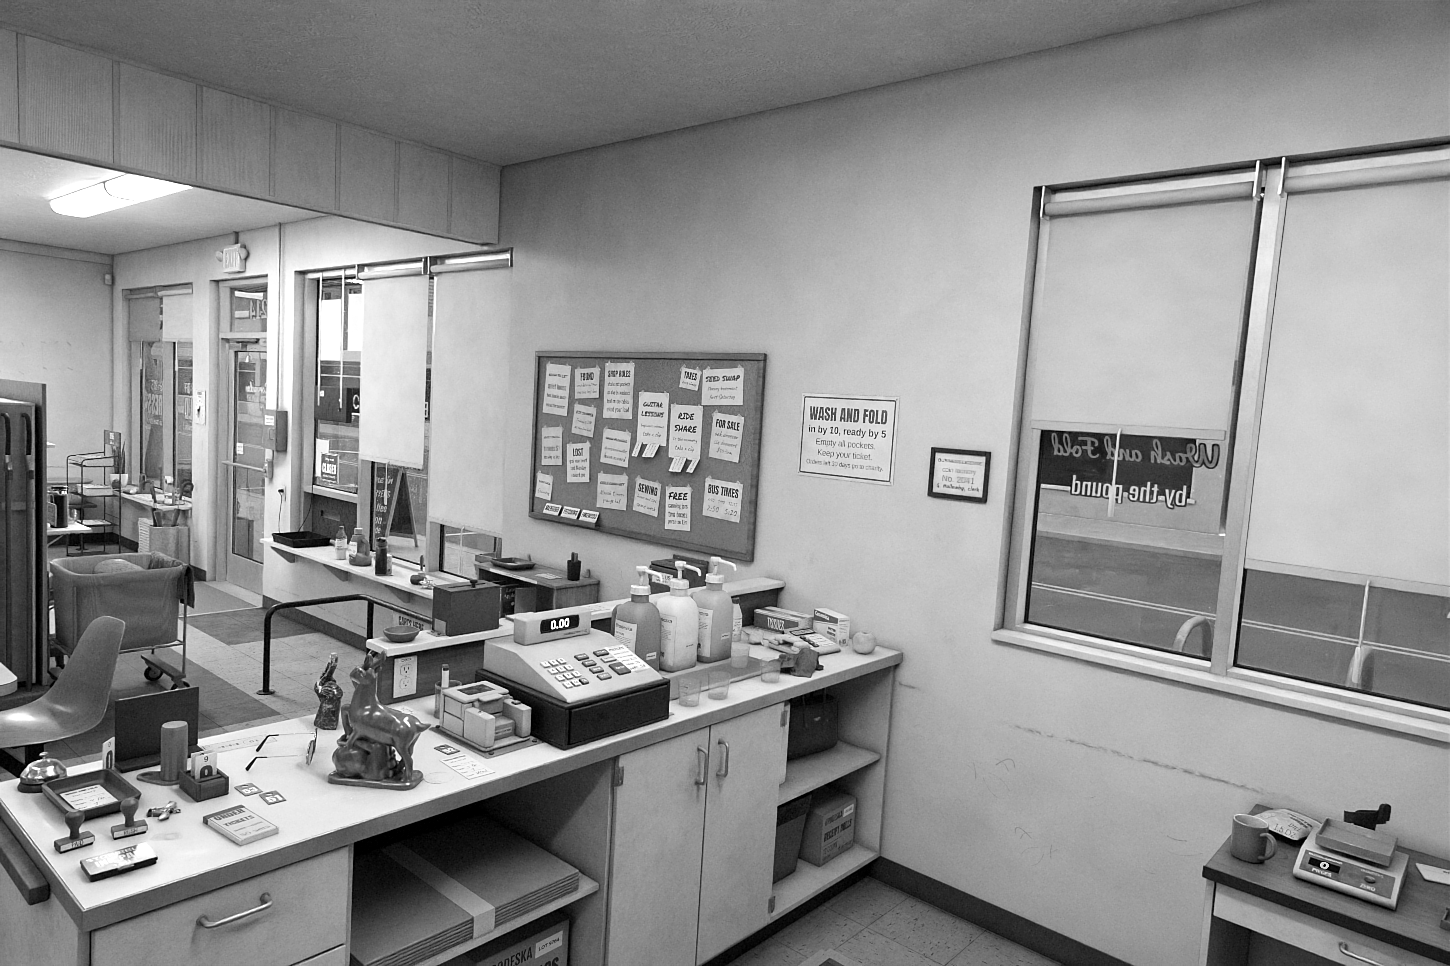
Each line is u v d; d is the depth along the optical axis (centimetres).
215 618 695.3
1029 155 315.2
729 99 379.1
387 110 424.5
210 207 649.7
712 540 414.5
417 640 264.2
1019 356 320.8
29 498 456.3
